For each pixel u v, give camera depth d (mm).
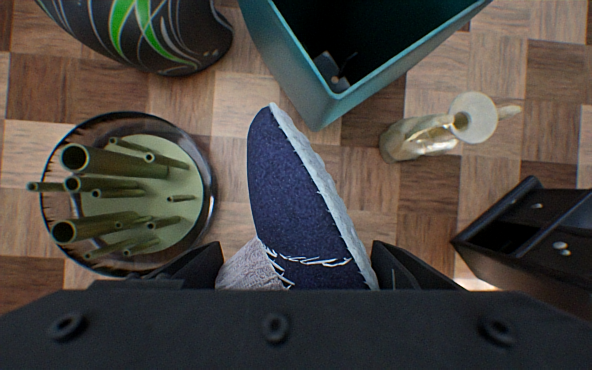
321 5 360
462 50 478
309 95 235
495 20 482
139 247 375
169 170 434
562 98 488
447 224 476
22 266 436
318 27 398
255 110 458
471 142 286
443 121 270
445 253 475
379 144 465
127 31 285
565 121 489
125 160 321
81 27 280
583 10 491
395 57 184
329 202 80
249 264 102
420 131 296
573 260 307
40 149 438
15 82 437
